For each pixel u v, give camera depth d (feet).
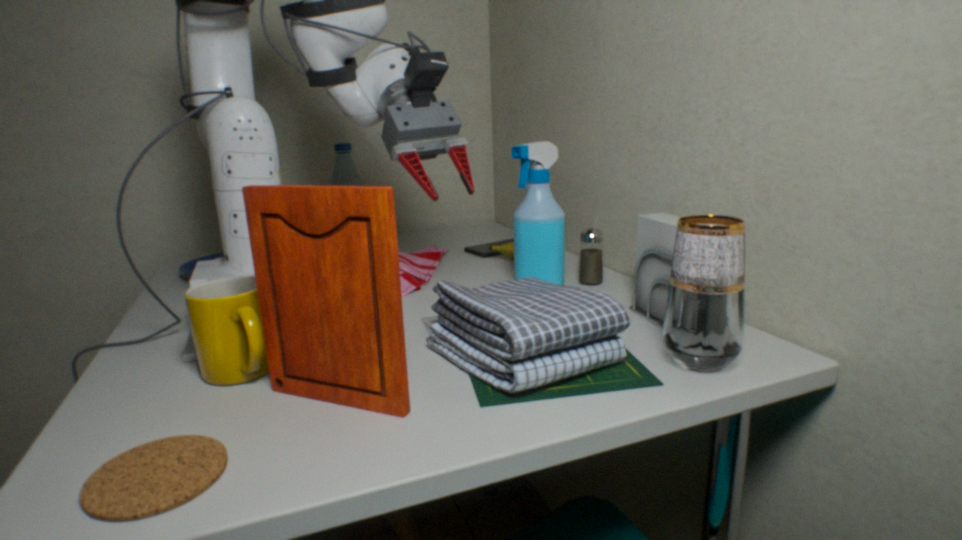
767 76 1.970
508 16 3.865
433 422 1.561
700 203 2.369
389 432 1.518
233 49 2.365
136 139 3.535
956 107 1.434
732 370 1.804
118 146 3.507
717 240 1.642
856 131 1.696
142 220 3.658
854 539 1.876
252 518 1.199
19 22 3.171
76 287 3.608
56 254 3.522
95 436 1.541
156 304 2.715
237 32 2.362
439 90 4.179
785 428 2.097
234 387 1.813
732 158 2.172
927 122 1.505
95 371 1.968
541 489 4.415
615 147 2.892
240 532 1.188
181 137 3.626
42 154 3.367
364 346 1.573
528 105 3.759
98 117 3.430
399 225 4.318
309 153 3.946
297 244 1.570
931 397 1.587
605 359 1.787
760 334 2.085
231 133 2.044
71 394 1.797
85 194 3.503
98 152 3.474
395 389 1.571
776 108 1.954
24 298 3.513
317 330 1.628
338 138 3.994
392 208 1.439
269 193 1.561
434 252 3.348
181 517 1.206
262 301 1.685
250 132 2.070
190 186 3.716
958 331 1.499
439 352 2.033
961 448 1.527
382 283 1.490
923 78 1.499
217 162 2.083
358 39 2.268
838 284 1.820
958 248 1.474
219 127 2.042
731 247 1.647
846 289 1.795
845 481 1.883
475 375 1.794
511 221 4.284
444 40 4.102
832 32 1.723
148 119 3.533
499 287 2.093
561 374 1.690
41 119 3.323
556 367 1.673
